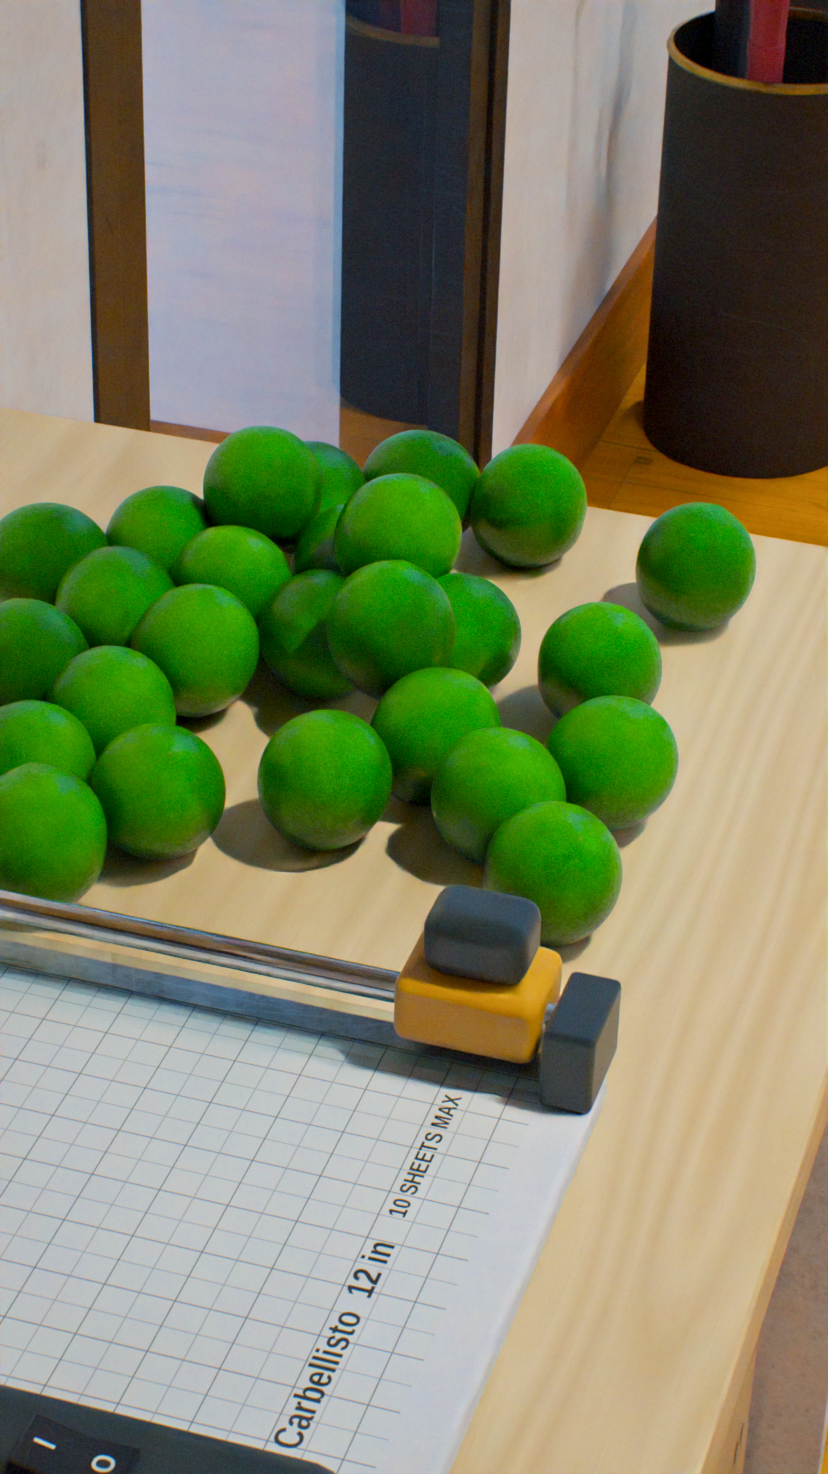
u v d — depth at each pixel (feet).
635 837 4.360
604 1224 3.683
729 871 4.296
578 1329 3.533
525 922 3.723
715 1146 3.807
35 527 4.715
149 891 4.222
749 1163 3.782
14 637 4.443
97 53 6.442
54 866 4.069
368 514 4.551
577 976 3.803
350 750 4.202
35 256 6.357
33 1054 3.826
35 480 5.193
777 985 4.082
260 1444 3.289
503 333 10.294
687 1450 3.381
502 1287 3.502
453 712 4.311
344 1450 3.285
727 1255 3.643
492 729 4.235
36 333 6.436
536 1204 3.620
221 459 4.733
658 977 4.090
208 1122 3.727
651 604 4.777
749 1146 3.808
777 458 11.547
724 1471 5.692
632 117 11.606
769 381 11.373
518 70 9.853
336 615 4.424
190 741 4.199
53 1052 3.831
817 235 11.096
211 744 4.531
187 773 4.165
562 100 10.494
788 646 4.805
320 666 4.540
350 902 4.213
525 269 10.426
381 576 4.409
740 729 4.602
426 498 4.556
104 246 6.677
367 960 4.105
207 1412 3.327
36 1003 3.912
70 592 4.602
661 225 11.380
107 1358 3.391
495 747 4.195
